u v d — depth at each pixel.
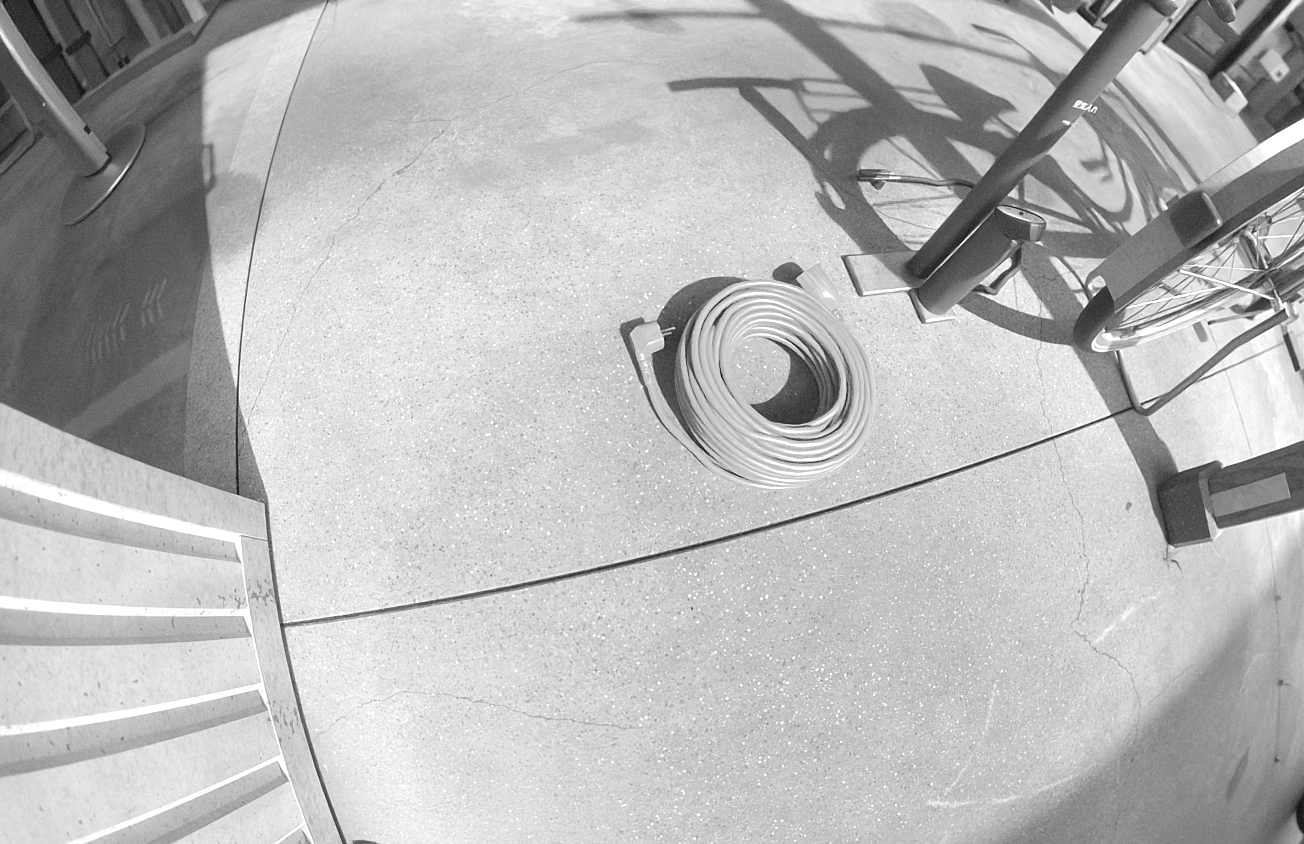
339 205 0.631
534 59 0.751
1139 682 0.579
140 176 0.611
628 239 0.662
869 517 0.599
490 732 0.485
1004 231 0.488
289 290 0.588
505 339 0.605
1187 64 1.740
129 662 0.228
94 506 0.234
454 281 0.618
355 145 0.664
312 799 0.393
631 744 0.501
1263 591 0.669
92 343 0.517
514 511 0.553
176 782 0.223
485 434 0.572
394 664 0.490
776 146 0.745
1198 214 0.267
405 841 0.431
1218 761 0.548
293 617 0.485
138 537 0.284
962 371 0.673
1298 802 0.514
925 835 0.495
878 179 0.722
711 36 0.819
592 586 0.543
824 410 0.570
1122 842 0.496
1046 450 0.660
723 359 0.547
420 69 0.725
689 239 0.672
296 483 0.526
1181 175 1.053
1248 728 0.573
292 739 0.409
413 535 0.532
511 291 0.622
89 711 0.167
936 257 0.640
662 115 0.736
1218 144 1.327
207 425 0.524
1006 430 0.658
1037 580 0.604
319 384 0.561
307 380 0.560
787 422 0.618
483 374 0.590
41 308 0.509
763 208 0.703
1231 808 0.515
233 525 0.427
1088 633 0.592
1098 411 0.697
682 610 0.547
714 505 0.582
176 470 0.501
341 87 0.701
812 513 0.599
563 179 0.679
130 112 0.656
